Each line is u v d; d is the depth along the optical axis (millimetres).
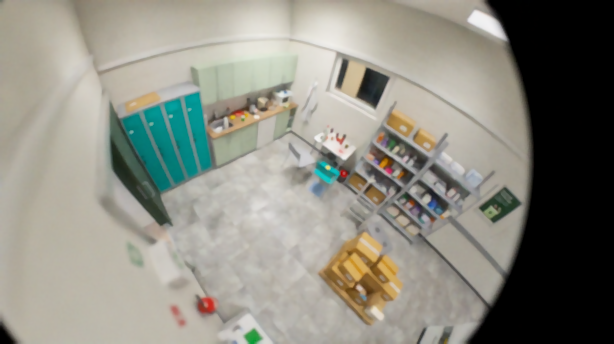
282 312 1844
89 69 1386
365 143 2951
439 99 1522
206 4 2010
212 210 3033
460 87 1196
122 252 701
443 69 1310
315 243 2560
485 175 1141
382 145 2380
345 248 2183
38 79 436
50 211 347
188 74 2620
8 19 206
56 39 637
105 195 743
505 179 857
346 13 2071
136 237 1010
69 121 691
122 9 1456
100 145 1011
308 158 3348
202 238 2655
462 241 1543
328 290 2003
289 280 2169
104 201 756
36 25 400
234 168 3753
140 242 1030
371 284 1693
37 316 134
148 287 727
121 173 1733
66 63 779
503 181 887
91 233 527
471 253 1367
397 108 2159
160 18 1812
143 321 474
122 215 878
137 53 1942
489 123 958
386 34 1762
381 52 1974
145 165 2612
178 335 621
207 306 1205
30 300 142
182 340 612
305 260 2371
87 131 929
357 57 2348
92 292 342
